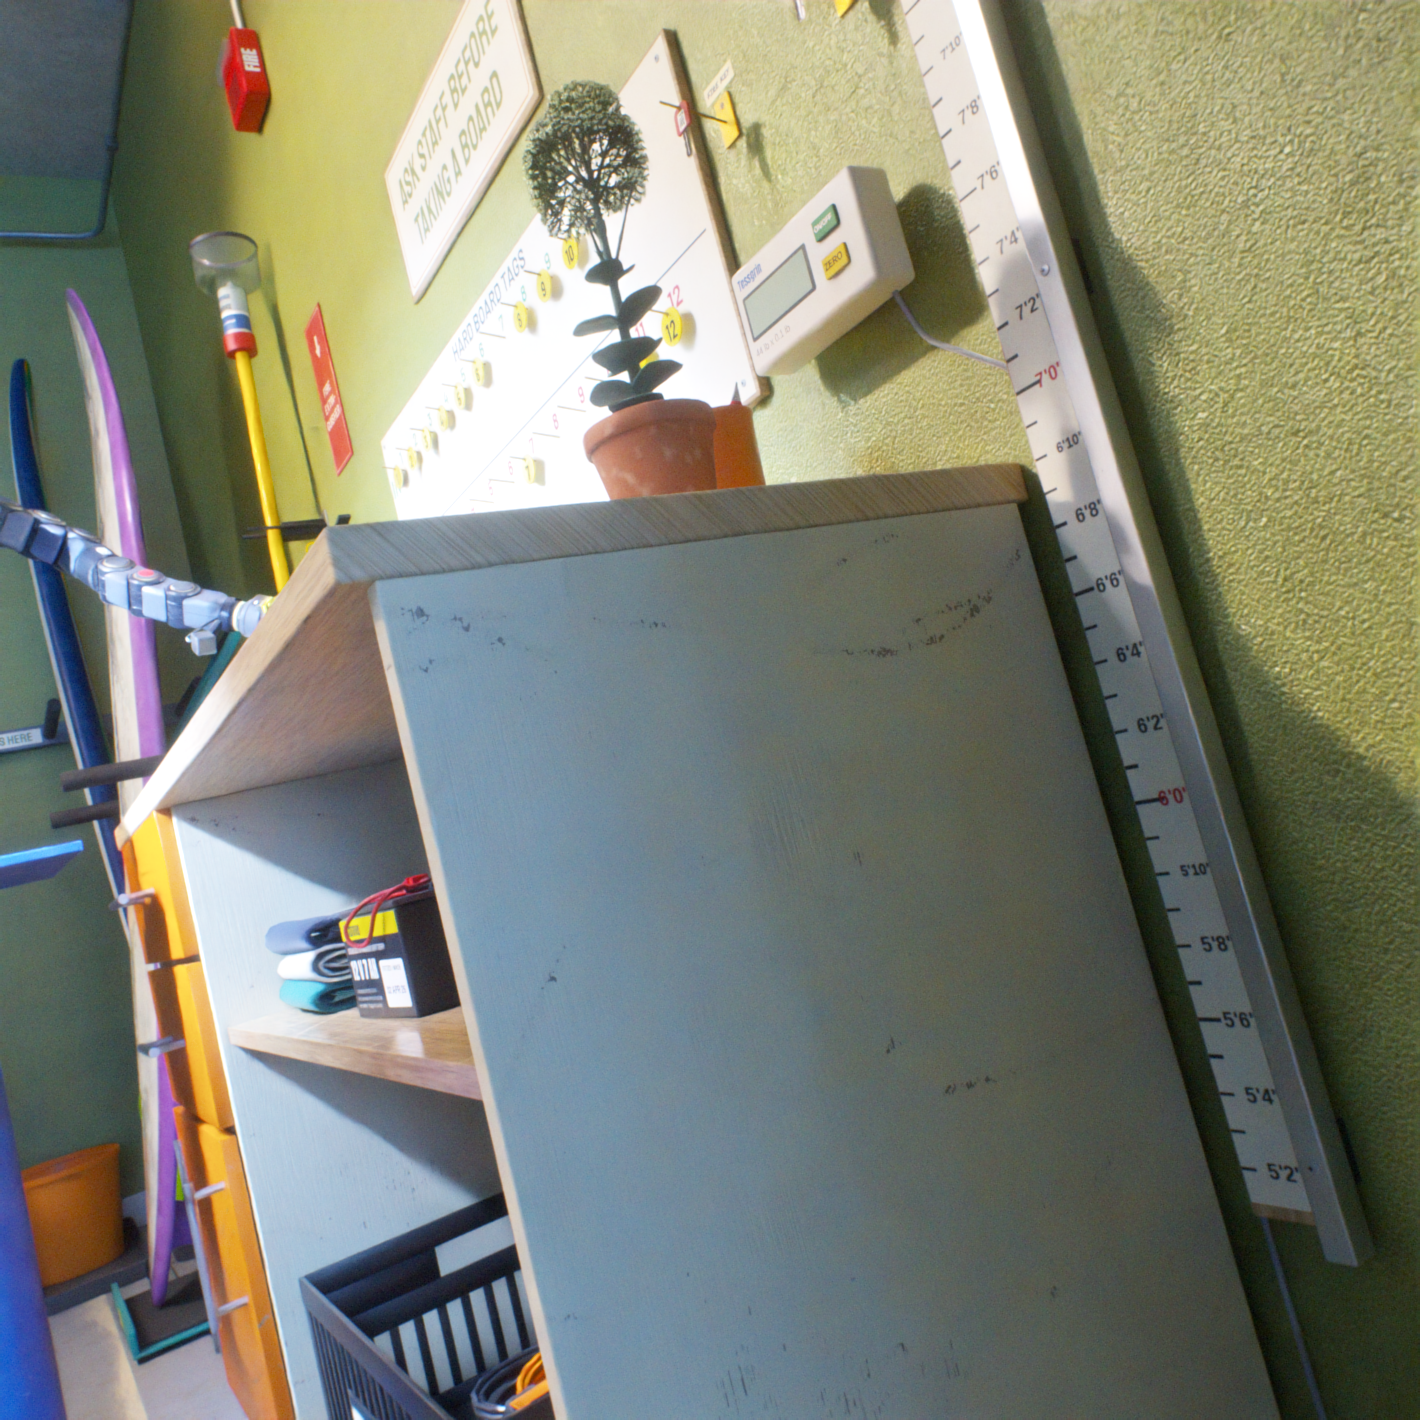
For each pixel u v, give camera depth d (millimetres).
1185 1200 823
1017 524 886
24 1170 3124
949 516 852
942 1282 712
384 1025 964
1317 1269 803
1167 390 792
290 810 1456
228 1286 1501
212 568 3499
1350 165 673
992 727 829
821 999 712
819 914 724
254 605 1588
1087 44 800
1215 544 780
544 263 1459
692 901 683
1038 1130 773
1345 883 743
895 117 956
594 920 651
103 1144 3339
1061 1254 760
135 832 1583
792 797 733
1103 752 884
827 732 757
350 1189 1398
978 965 777
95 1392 2123
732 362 1168
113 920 3470
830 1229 682
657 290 852
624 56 1267
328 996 1239
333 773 1491
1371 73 656
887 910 750
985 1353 716
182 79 2873
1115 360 821
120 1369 2205
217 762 1144
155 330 3648
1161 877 843
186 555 3791
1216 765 777
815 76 1026
